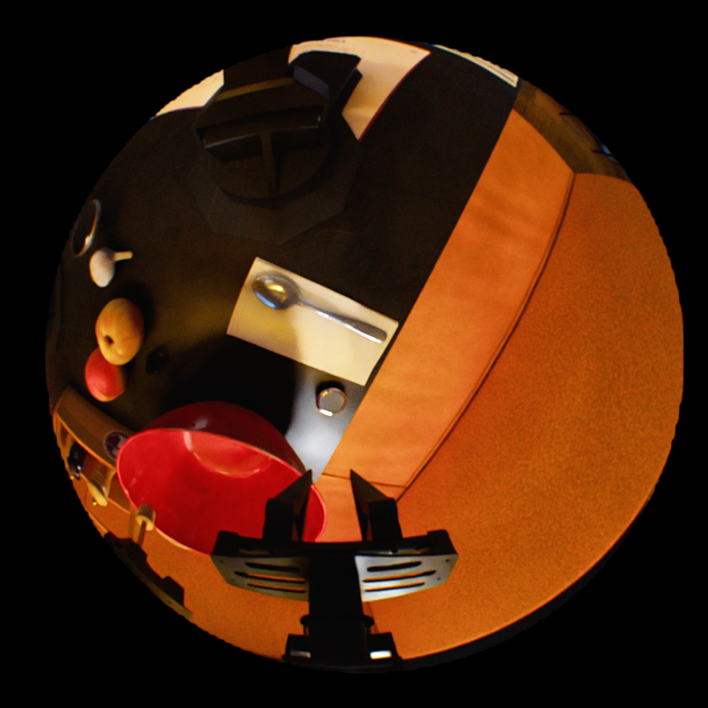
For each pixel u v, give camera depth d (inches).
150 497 11.01
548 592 12.35
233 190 8.07
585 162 40.44
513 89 9.62
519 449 24.64
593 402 18.68
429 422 34.73
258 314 13.14
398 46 7.32
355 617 3.56
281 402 15.51
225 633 14.66
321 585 4.46
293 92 4.30
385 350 15.72
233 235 11.49
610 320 18.81
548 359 25.21
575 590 35.15
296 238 12.31
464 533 25.64
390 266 13.90
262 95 4.06
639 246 14.80
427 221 13.33
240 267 12.19
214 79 6.14
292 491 7.42
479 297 29.47
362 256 13.38
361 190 12.02
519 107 32.88
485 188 24.41
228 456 15.94
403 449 35.63
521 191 25.23
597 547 11.08
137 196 8.86
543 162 23.96
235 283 12.43
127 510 11.66
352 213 12.41
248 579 4.75
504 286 29.57
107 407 12.63
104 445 10.70
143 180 8.56
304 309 13.62
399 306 14.88
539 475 21.16
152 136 7.14
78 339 10.31
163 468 12.85
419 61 8.45
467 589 20.69
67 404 9.41
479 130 11.45
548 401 23.58
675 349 9.74
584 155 39.39
